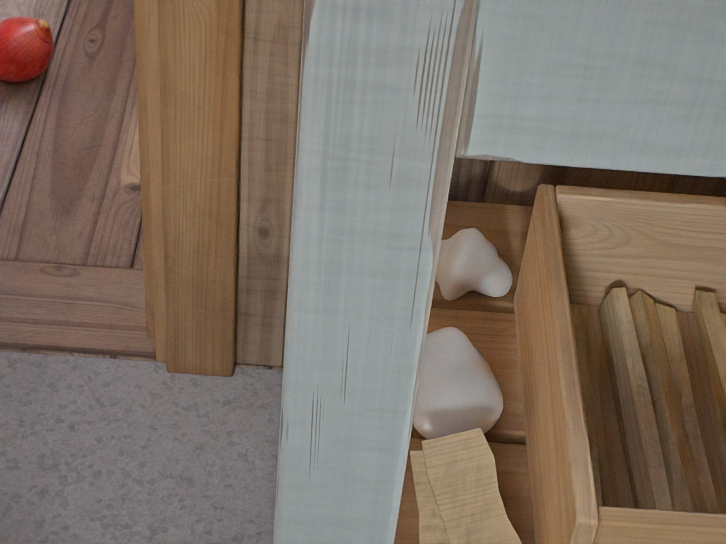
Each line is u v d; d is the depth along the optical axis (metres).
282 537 0.569
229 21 0.993
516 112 0.434
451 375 0.876
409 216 0.451
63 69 1.575
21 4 1.666
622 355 0.911
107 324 1.276
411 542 0.837
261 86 1.051
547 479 0.814
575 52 0.419
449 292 0.983
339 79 0.415
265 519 1.136
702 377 0.942
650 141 0.441
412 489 0.866
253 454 1.185
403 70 0.412
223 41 1.005
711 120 0.435
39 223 1.380
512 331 0.977
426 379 0.879
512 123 0.437
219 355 1.227
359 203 0.447
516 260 1.033
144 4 1.029
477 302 0.998
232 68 1.021
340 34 0.404
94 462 1.165
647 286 0.973
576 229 0.938
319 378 0.504
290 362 0.499
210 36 1.002
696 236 0.941
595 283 0.972
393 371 0.501
